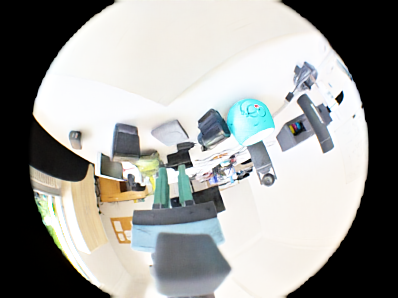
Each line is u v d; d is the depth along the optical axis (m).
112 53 0.055
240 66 0.145
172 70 0.118
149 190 2.325
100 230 1.037
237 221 2.489
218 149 0.631
